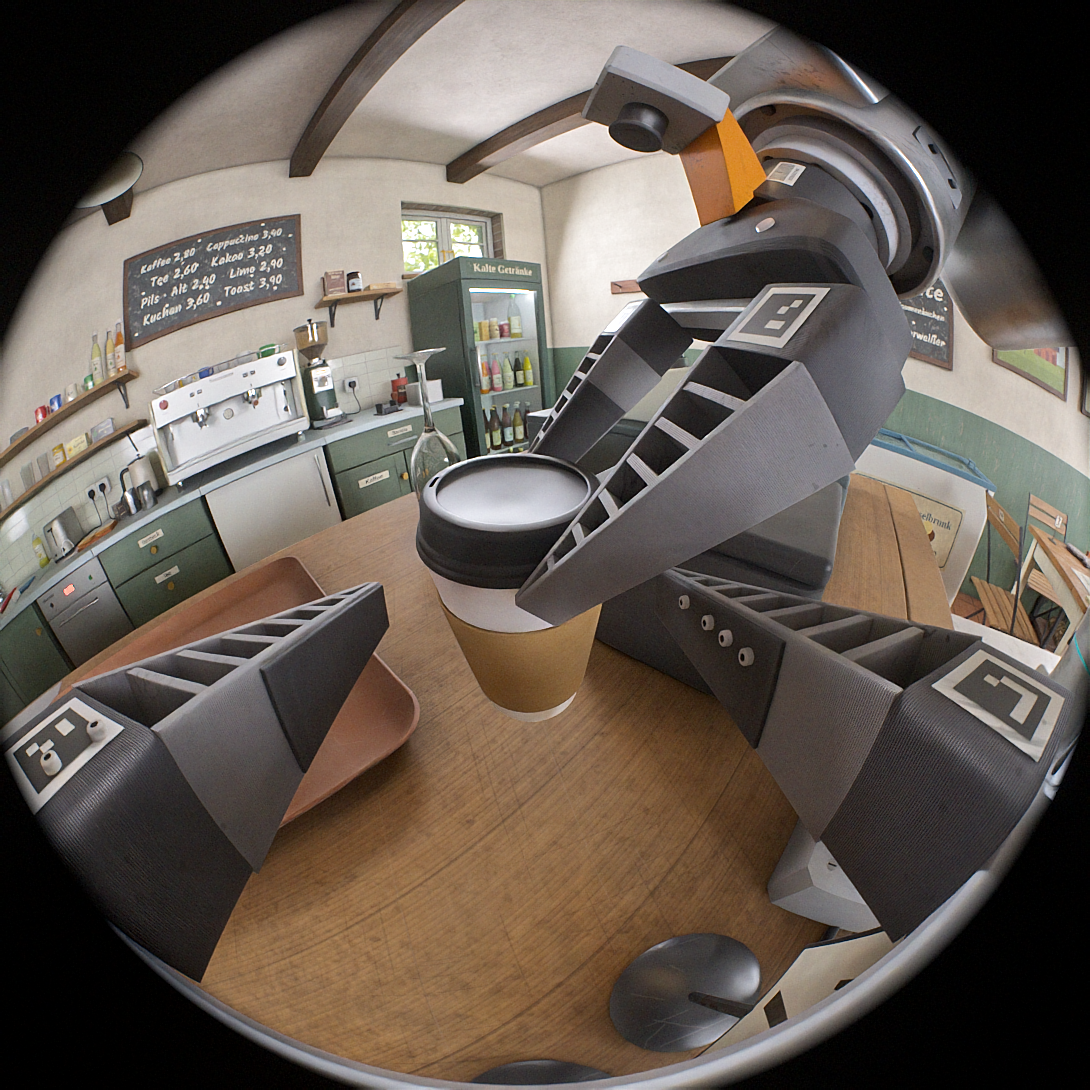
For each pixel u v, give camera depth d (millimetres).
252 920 79
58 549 626
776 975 55
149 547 926
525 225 2336
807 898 75
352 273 1527
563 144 1486
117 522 893
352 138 1006
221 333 1256
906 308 1041
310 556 430
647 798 165
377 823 155
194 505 1059
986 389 823
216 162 611
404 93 730
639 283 128
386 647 285
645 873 127
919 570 289
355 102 615
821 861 78
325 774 176
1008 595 654
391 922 104
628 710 220
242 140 568
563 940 100
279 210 1132
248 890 96
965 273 54
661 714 214
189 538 1069
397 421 1642
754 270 63
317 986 58
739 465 57
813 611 54
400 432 1695
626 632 245
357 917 103
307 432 1654
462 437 1966
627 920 106
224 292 1151
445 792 177
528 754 199
